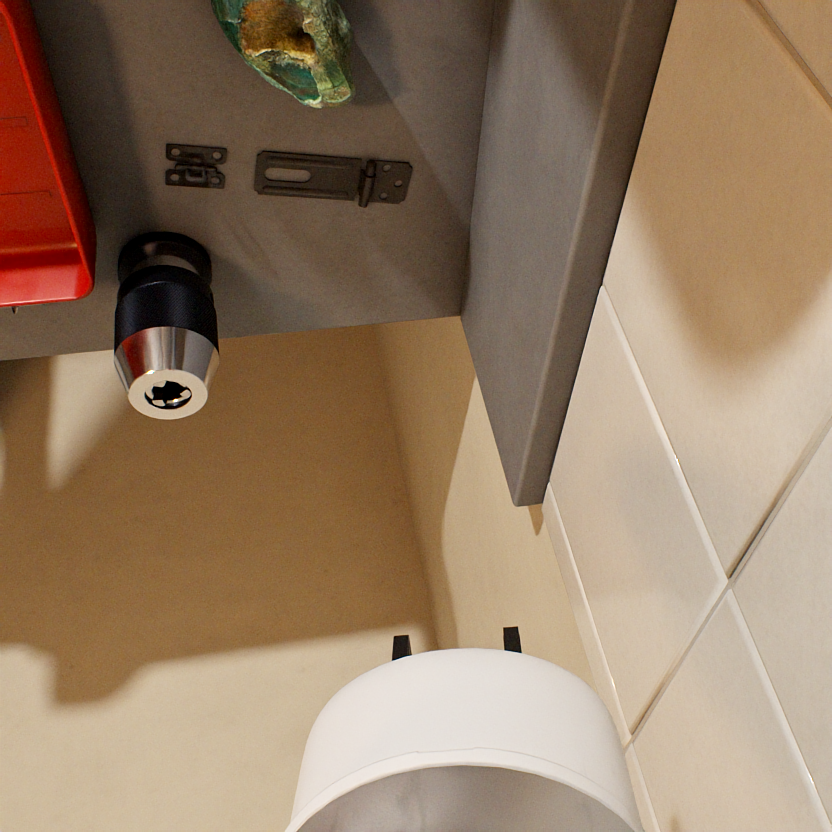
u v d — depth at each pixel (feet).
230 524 3.950
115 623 3.653
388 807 0.528
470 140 1.778
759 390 0.956
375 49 1.597
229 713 3.459
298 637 3.655
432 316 2.136
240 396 4.372
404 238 1.939
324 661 3.600
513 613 2.275
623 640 1.452
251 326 2.057
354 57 1.602
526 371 1.628
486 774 0.541
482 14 1.582
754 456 0.981
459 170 1.828
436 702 0.663
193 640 3.626
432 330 2.958
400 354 3.770
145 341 1.645
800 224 0.850
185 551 3.861
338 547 3.908
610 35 1.093
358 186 1.809
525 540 2.074
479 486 2.507
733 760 1.114
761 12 0.885
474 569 2.714
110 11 1.466
